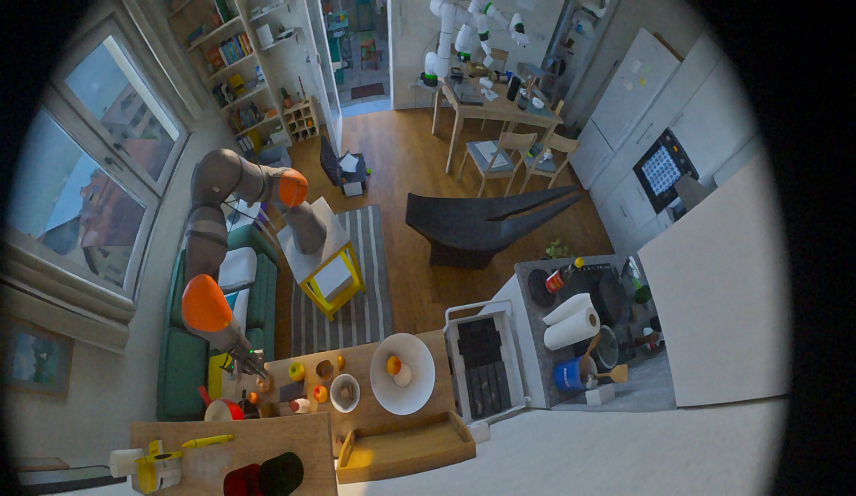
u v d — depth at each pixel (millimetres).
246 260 1416
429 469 566
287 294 1915
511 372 994
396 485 507
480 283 1884
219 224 486
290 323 1838
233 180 522
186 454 377
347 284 1710
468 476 460
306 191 894
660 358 639
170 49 756
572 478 283
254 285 1476
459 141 2366
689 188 219
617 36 1057
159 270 1135
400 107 2547
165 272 1198
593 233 2029
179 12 708
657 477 155
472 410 945
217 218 479
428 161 2269
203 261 470
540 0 1175
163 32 614
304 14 961
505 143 1326
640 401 387
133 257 898
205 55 1220
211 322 457
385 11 2838
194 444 280
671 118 754
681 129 695
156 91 830
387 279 1914
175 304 1095
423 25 1623
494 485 379
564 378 720
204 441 306
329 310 1692
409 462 566
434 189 2157
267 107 2076
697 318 193
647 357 780
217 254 496
